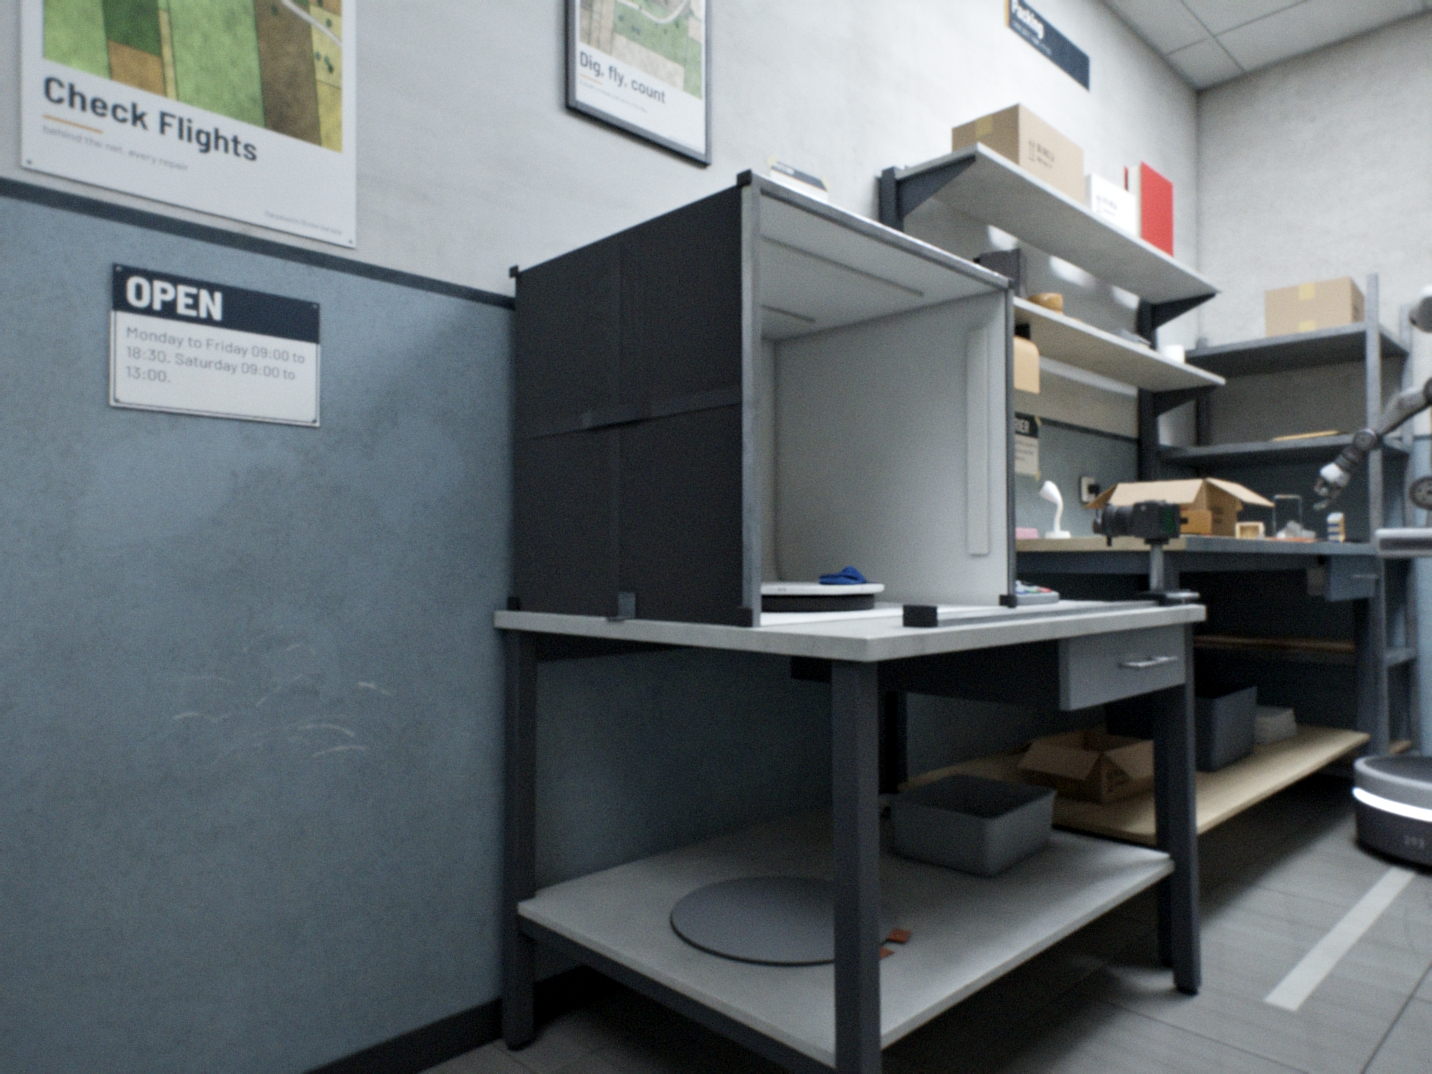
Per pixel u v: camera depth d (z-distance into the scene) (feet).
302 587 4.655
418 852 5.052
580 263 4.990
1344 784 11.531
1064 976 6.173
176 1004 4.244
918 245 4.961
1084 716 10.764
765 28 7.168
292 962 4.591
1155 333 12.159
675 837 6.344
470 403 5.327
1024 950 4.617
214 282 4.401
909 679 5.531
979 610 5.356
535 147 5.678
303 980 4.626
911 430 6.096
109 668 4.085
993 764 8.611
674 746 6.355
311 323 4.706
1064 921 4.973
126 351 4.148
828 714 7.522
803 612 4.910
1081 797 7.333
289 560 4.614
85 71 4.076
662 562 4.470
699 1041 5.331
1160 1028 5.517
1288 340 11.098
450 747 5.194
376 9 5.001
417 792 5.054
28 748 3.887
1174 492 8.090
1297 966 6.369
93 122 4.090
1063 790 7.448
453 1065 5.096
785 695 7.163
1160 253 10.084
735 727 6.773
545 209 5.718
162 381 4.241
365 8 4.959
